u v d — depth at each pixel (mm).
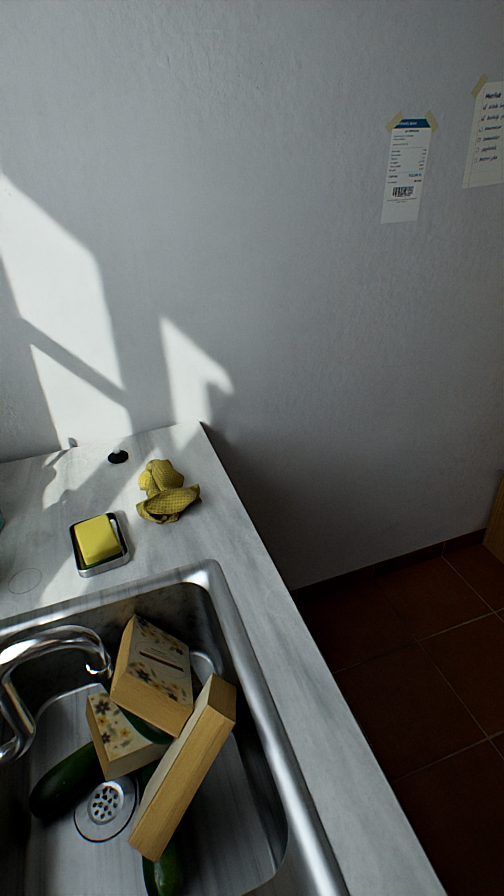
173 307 1080
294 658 661
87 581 800
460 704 1453
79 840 645
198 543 858
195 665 846
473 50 1007
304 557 1684
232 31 858
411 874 466
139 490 997
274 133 965
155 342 1108
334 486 1549
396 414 1475
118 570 816
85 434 1170
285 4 863
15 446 1127
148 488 966
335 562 1757
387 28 935
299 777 538
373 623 1705
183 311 1092
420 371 1417
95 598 766
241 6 844
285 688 627
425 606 1751
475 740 1367
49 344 1034
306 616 1746
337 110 981
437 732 1391
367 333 1286
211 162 955
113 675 662
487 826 1202
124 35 813
